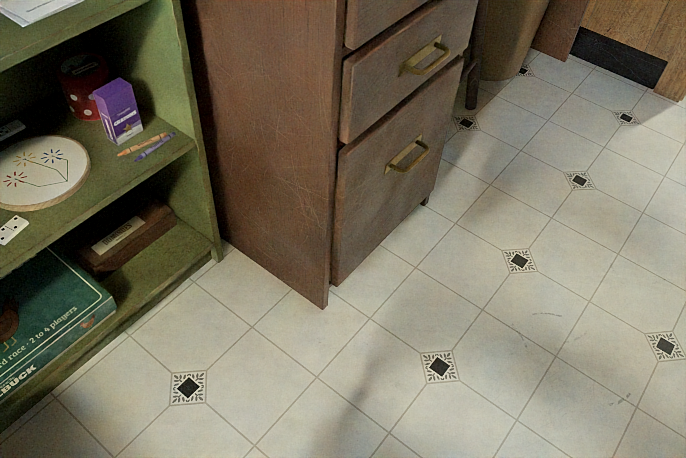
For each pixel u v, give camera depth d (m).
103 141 0.984
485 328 1.189
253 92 0.902
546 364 1.142
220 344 1.137
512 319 1.206
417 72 0.875
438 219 1.376
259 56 0.840
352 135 0.864
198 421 1.036
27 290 1.051
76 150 0.954
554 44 1.817
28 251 0.831
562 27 1.768
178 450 1.001
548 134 1.598
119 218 1.240
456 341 1.167
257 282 1.236
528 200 1.431
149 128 1.011
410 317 1.198
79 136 0.990
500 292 1.249
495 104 1.673
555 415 1.075
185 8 0.885
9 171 0.916
